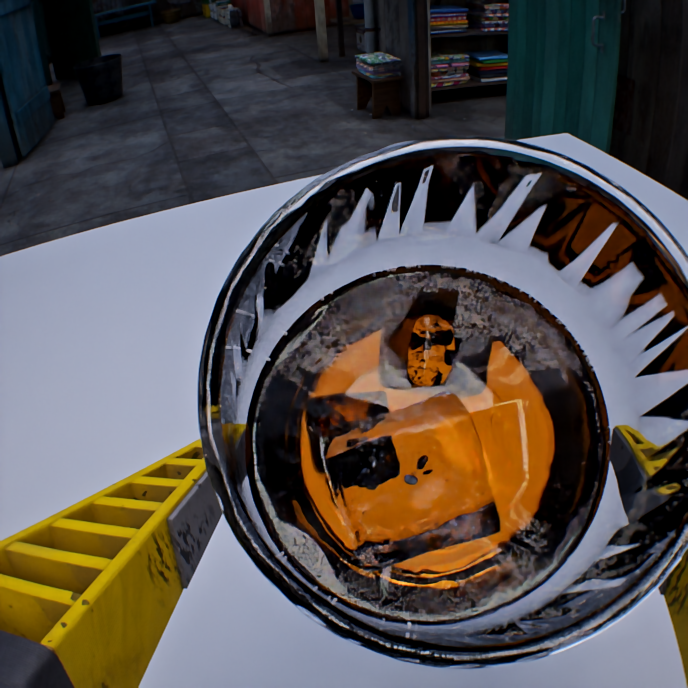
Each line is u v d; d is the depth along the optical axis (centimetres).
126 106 438.2
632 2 164.4
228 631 25.1
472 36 387.4
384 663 23.5
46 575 8.5
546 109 208.4
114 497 10.8
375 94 347.6
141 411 37.0
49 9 521.0
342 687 22.7
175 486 11.0
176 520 10.1
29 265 53.7
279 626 25.3
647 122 181.3
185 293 47.5
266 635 24.9
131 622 8.3
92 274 51.1
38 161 356.8
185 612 26.0
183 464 12.0
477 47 393.7
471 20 361.4
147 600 8.9
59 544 9.5
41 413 37.3
